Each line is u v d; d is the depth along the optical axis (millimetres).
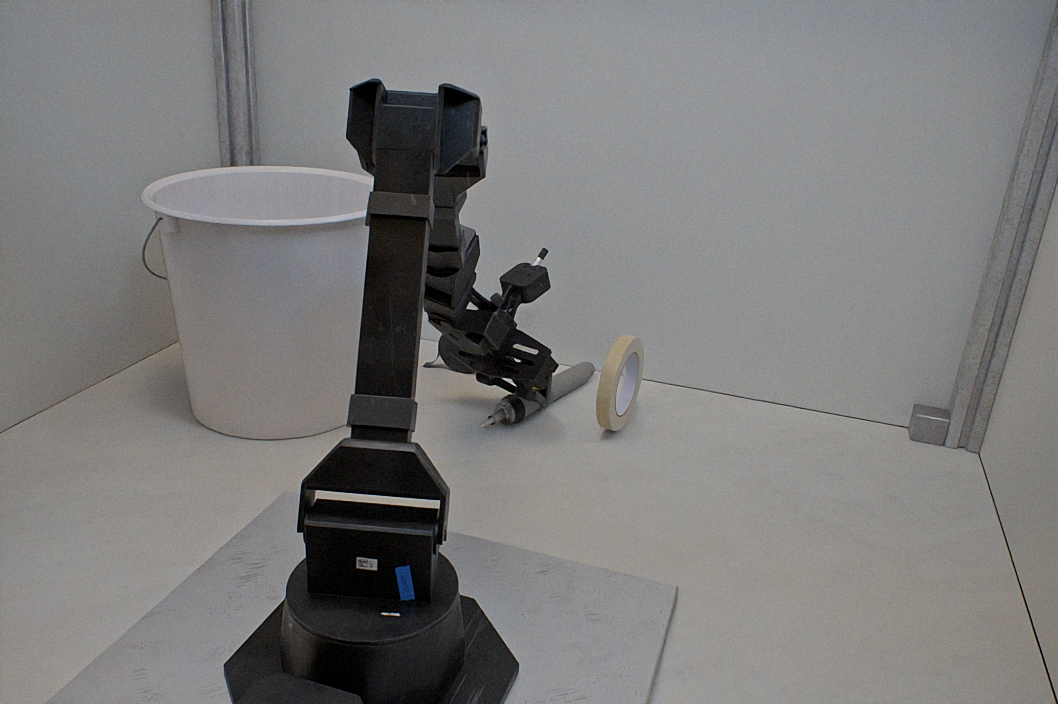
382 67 1211
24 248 990
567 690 676
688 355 1215
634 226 1177
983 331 1049
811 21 1030
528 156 1190
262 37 1251
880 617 794
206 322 967
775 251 1131
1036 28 964
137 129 1124
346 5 1197
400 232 633
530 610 760
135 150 1127
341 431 1054
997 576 863
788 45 1046
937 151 1035
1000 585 850
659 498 958
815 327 1149
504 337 1043
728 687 703
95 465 950
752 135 1092
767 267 1141
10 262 976
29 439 992
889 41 1012
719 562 856
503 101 1175
